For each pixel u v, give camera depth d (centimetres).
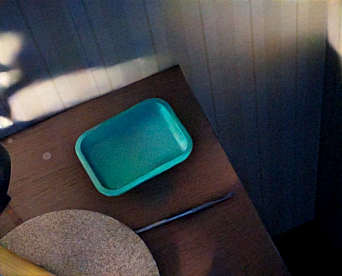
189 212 99.7
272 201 161.3
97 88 108.7
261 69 120.8
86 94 108.8
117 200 102.2
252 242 97.6
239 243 97.7
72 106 109.7
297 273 178.2
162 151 104.3
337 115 131.4
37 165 105.9
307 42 119.9
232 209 99.9
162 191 102.1
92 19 97.3
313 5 112.9
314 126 142.4
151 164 103.6
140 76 110.3
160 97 108.6
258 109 130.0
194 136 105.3
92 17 97.0
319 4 113.3
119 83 109.7
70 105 109.4
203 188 101.7
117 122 105.5
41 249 99.0
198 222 99.6
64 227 100.0
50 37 96.9
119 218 101.0
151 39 104.8
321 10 114.7
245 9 107.5
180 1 101.0
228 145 135.7
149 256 97.1
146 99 106.3
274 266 95.9
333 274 175.0
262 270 95.8
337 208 155.2
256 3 107.4
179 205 100.9
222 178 102.0
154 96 108.8
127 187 100.5
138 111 106.0
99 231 99.2
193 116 106.7
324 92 132.9
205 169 102.9
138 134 105.9
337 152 139.9
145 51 106.3
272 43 116.5
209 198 100.9
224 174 102.2
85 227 99.7
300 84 128.9
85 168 102.4
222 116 127.3
